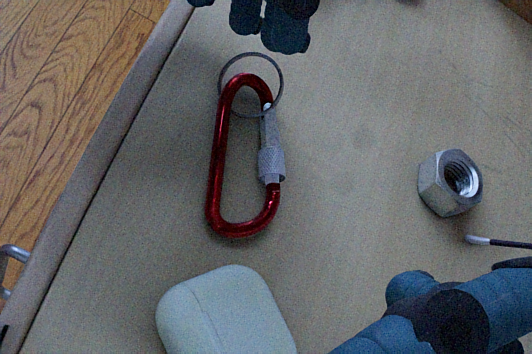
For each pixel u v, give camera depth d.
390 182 0.341
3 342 0.263
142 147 0.293
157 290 0.271
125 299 0.264
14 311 0.244
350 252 0.315
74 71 1.215
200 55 0.324
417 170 0.351
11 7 1.211
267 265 0.295
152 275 0.273
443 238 0.341
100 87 1.225
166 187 0.290
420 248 0.333
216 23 0.336
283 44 0.270
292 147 0.325
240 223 0.288
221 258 0.288
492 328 0.134
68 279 0.258
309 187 0.320
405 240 0.331
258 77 0.321
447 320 0.129
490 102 0.397
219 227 0.284
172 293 0.255
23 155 1.115
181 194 0.292
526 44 0.438
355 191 0.330
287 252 0.302
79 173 0.276
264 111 0.312
